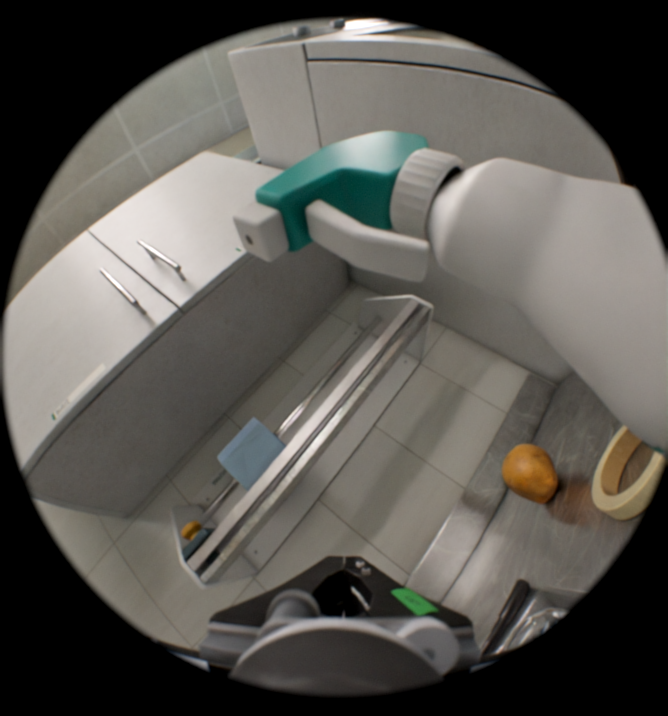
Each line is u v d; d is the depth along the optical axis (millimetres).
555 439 471
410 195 105
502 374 702
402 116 446
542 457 371
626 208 69
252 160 1602
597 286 68
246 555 561
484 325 686
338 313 859
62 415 412
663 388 59
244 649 71
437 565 508
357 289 899
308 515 595
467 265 97
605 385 76
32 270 1231
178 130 1474
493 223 84
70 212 1264
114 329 491
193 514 553
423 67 367
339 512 591
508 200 83
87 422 447
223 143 1676
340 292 891
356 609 122
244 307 615
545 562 271
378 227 124
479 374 709
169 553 578
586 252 69
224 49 1352
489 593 340
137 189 1479
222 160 794
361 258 100
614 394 75
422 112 422
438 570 503
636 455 229
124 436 523
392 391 708
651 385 62
